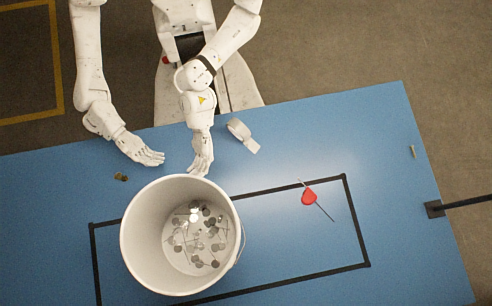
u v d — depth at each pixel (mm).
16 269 1271
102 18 2325
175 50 1344
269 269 1277
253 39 2295
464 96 2207
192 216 1304
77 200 1332
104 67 2240
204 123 1142
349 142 1393
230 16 1226
